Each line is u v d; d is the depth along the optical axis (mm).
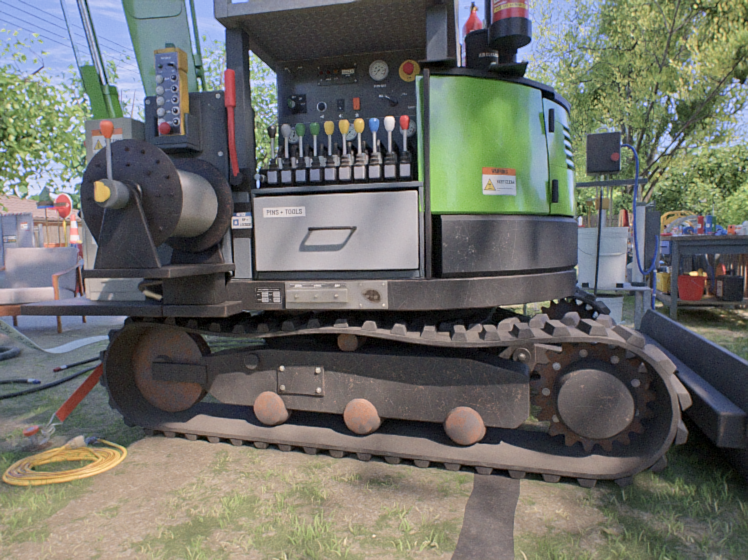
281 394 1799
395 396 1666
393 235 1529
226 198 1585
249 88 1647
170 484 1512
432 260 1588
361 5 1469
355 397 1711
